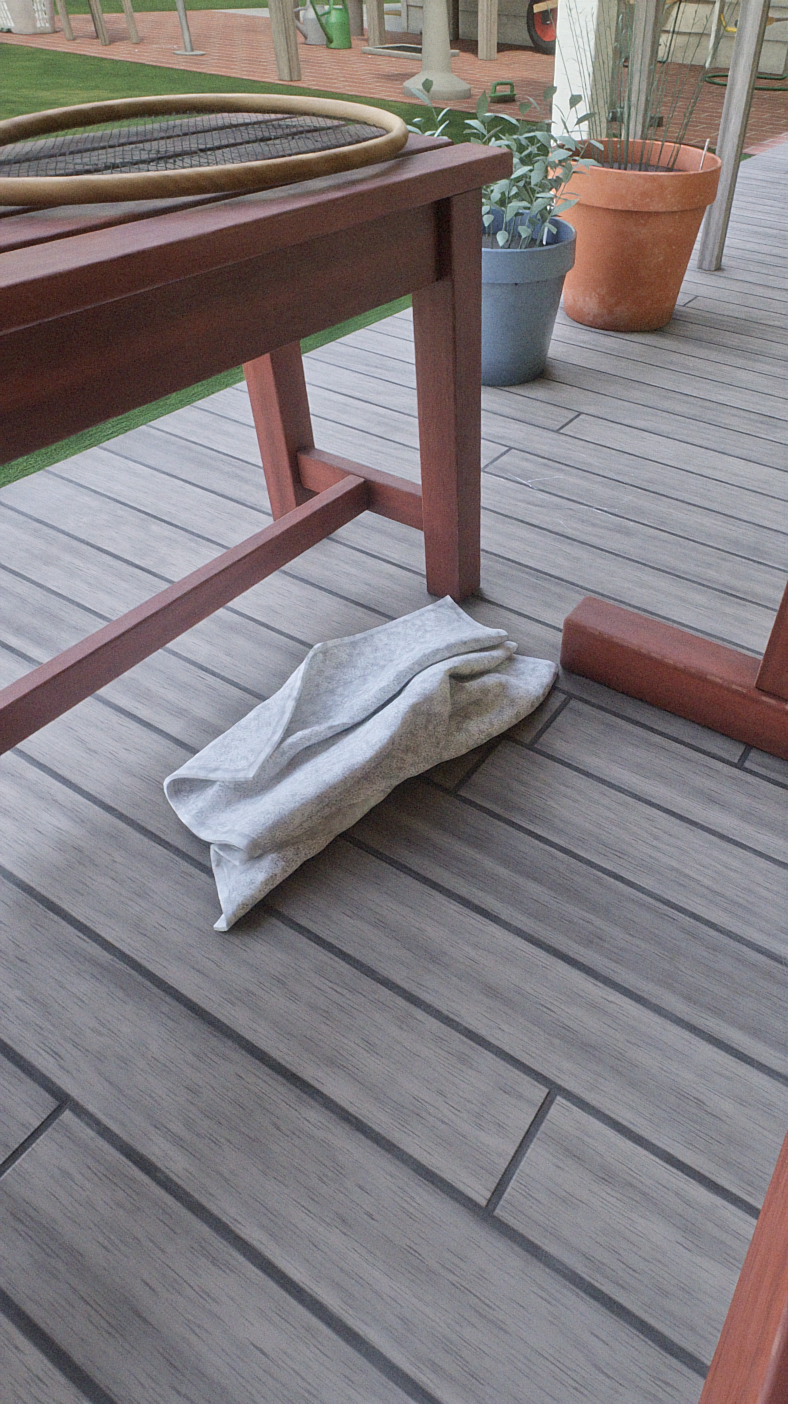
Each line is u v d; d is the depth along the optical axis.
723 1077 0.581
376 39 5.581
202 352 0.543
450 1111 0.557
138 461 1.202
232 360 0.566
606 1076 0.578
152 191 0.516
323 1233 0.501
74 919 0.651
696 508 1.170
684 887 0.697
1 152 0.585
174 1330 0.464
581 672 0.883
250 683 0.861
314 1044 0.586
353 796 0.723
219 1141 0.537
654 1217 0.515
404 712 0.739
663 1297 0.485
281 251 0.568
